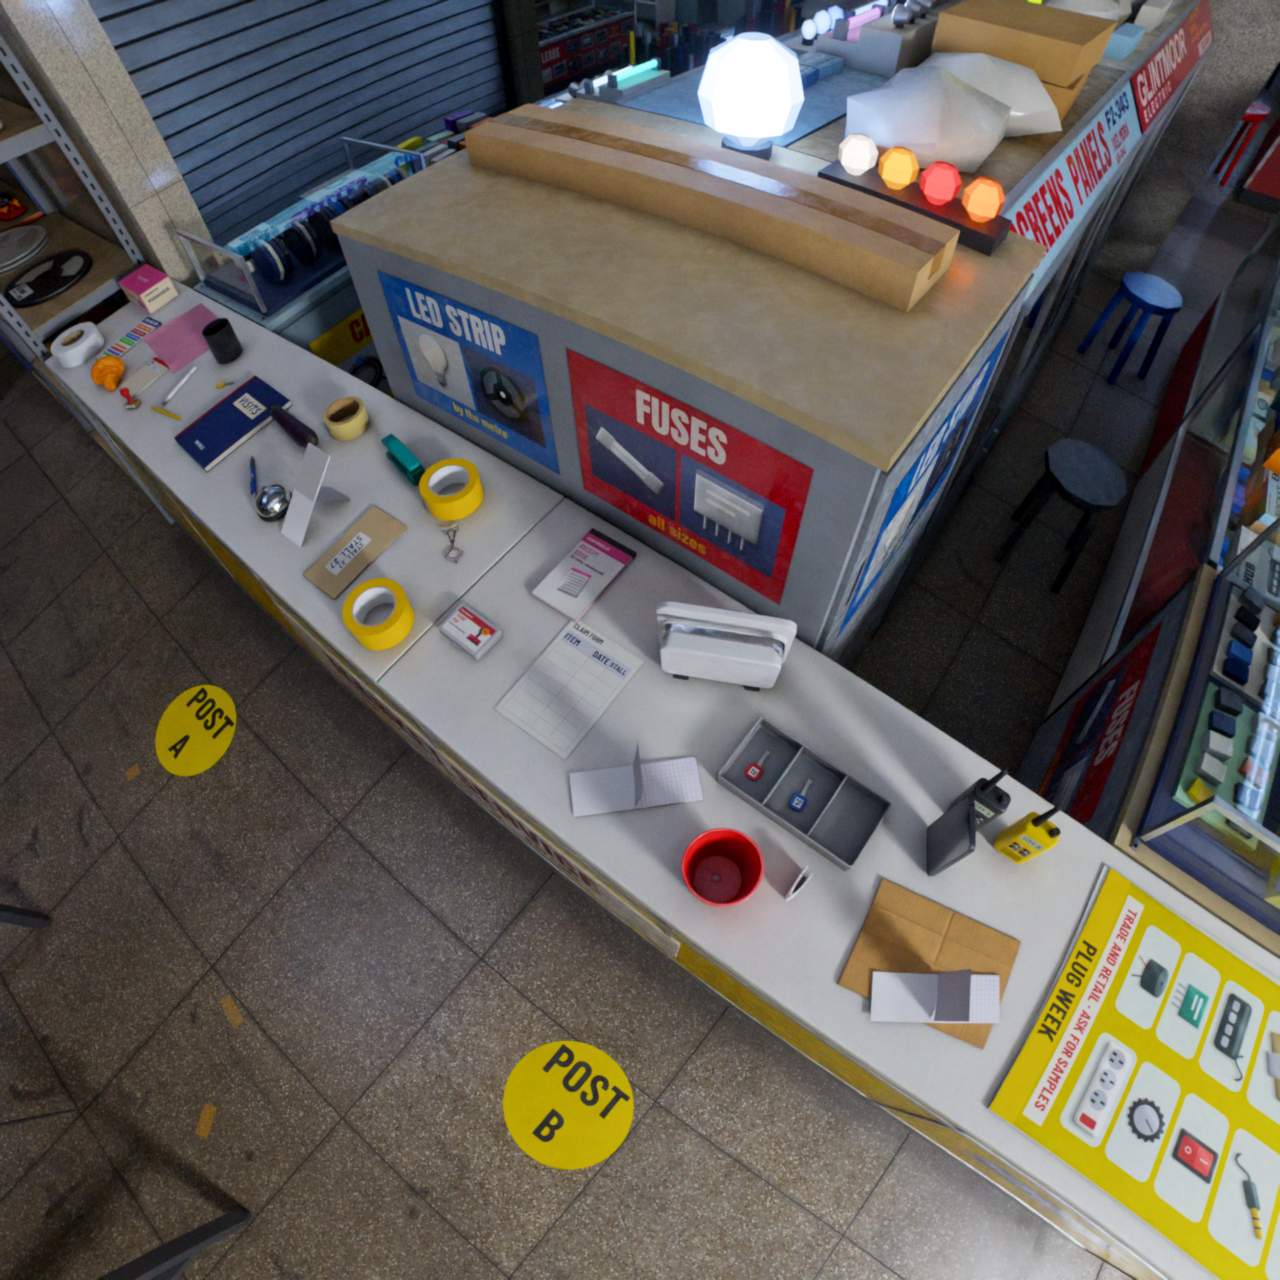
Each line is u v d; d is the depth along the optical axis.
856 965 0.922
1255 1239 0.705
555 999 1.767
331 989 1.777
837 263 0.934
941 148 1.092
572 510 1.333
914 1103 1.016
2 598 2.507
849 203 0.960
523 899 1.901
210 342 1.580
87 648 2.357
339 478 1.406
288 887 1.920
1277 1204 0.721
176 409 1.574
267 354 1.652
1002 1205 1.440
